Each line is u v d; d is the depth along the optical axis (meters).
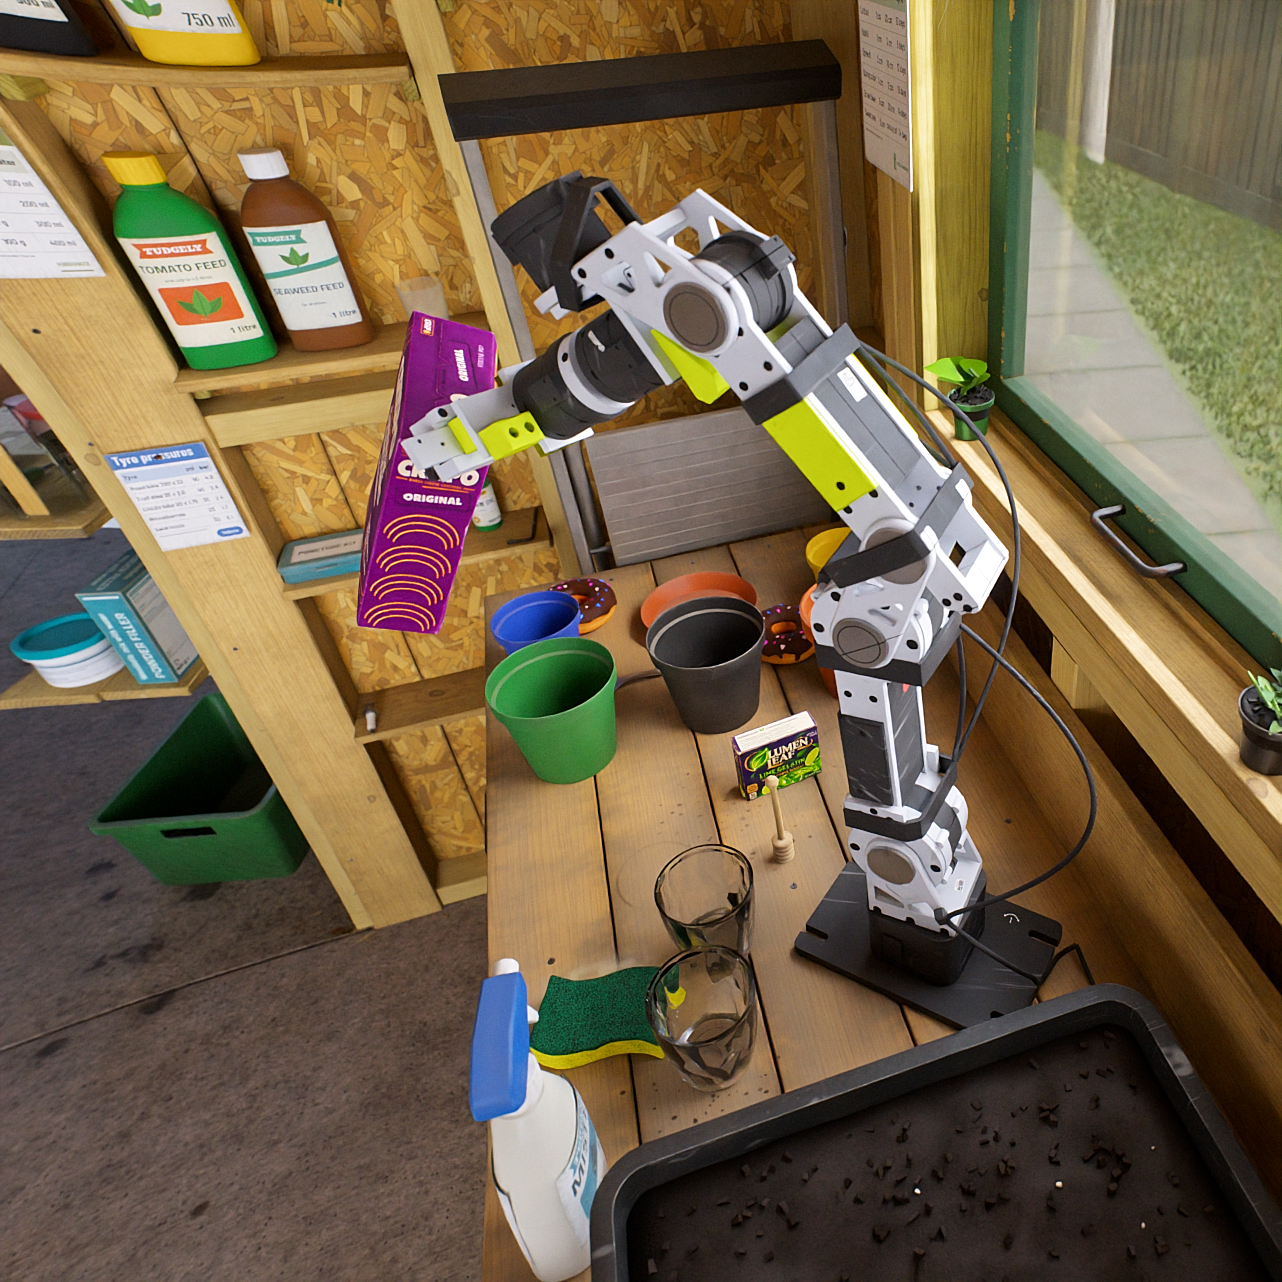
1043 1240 0.636
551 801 1.072
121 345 1.298
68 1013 1.877
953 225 1.062
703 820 1.040
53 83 1.232
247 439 1.411
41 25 1.141
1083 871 0.952
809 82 1.149
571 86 1.082
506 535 1.606
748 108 1.152
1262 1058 0.705
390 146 1.342
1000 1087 0.714
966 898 0.846
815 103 1.204
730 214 0.618
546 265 0.614
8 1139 1.729
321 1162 1.623
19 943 2.006
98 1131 1.711
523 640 1.241
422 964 1.891
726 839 1.018
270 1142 1.656
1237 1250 0.629
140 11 1.144
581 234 0.613
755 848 1.007
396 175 1.362
